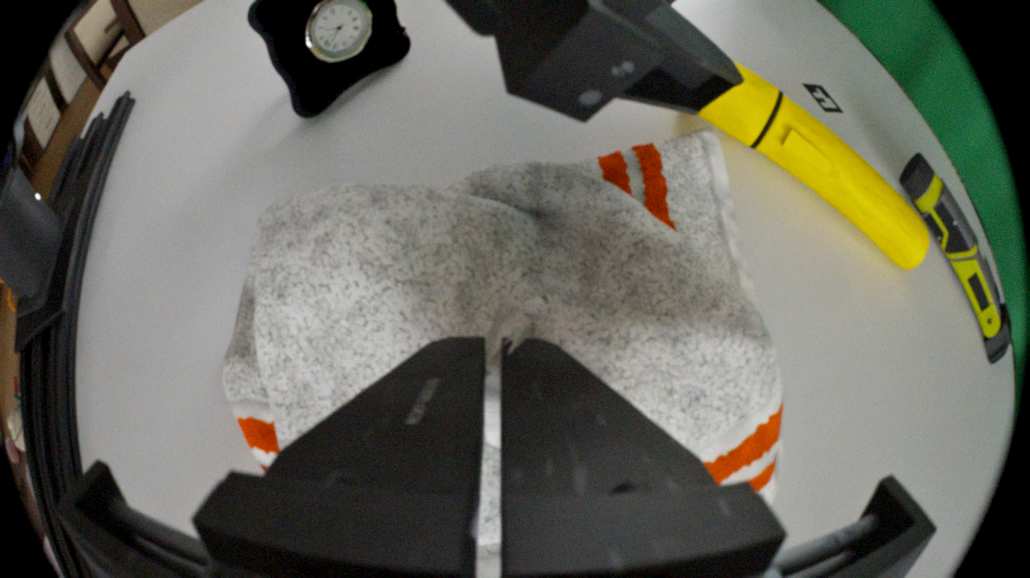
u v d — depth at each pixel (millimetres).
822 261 199
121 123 236
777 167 224
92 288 183
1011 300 181
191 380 166
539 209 163
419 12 277
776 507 150
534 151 218
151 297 182
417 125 225
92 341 170
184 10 495
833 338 181
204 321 178
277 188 208
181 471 149
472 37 261
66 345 157
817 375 174
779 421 118
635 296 147
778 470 152
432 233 139
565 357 107
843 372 174
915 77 279
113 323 175
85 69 620
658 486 59
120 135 236
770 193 215
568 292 151
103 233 200
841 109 262
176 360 170
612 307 150
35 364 140
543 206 162
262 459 139
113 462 144
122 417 155
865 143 248
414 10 278
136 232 199
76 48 495
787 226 207
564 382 94
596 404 85
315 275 131
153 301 181
